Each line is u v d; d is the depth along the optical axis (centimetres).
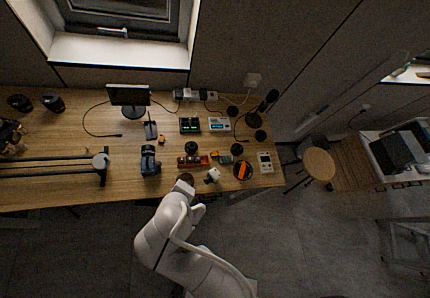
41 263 138.3
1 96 92.2
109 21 95.1
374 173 159.8
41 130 89.4
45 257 140.0
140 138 97.8
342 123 191.4
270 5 76.2
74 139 90.8
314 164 165.9
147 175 86.9
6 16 69.0
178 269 31.9
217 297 30.5
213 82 113.6
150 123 94.4
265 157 105.2
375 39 99.0
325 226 194.0
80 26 93.8
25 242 141.3
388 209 218.0
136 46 100.4
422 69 150.1
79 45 93.1
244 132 112.4
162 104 108.8
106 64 91.8
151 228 32.5
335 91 137.8
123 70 96.8
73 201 80.3
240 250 168.5
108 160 82.5
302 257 176.9
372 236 200.2
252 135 112.7
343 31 91.9
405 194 231.8
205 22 79.3
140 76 101.9
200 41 87.2
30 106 89.9
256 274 163.3
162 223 32.1
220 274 32.1
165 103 109.5
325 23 86.7
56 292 133.8
